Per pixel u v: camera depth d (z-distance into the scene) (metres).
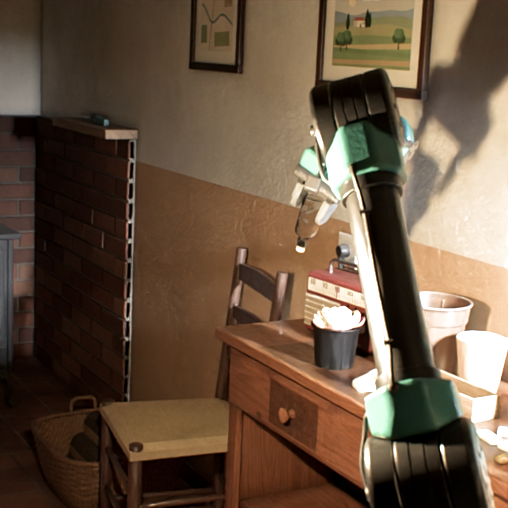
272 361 2.350
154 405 3.127
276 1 3.035
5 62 4.785
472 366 2.137
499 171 2.273
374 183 1.310
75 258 4.502
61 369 4.733
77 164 4.444
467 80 2.347
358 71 2.687
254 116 3.178
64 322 4.662
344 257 2.763
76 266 4.496
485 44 2.291
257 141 3.170
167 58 3.685
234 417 2.611
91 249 4.330
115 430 2.954
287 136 3.020
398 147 1.337
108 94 4.172
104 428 3.138
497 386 2.167
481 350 2.121
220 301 3.429
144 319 3.973
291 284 3.041
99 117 4.088
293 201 1.861
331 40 2.786
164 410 3.089
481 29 2.300
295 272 3.018
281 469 2.727
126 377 4.115
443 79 2.417
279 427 2.379
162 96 3.737
